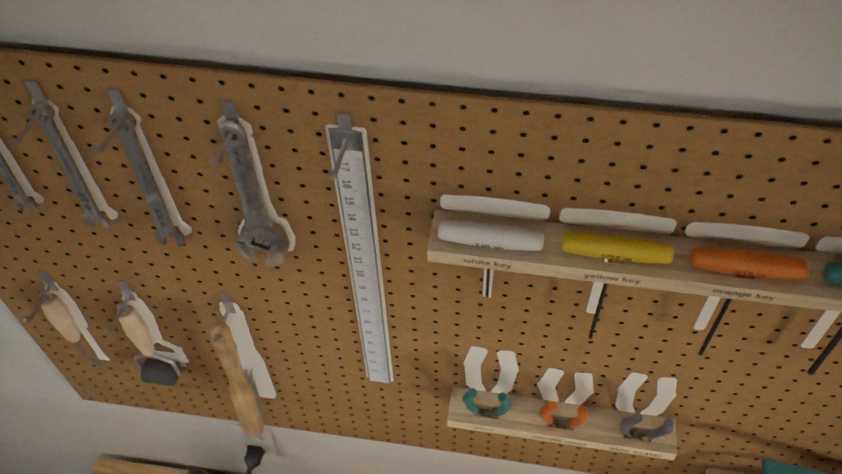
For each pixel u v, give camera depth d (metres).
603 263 0.724
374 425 1.211
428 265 0.846
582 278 0.732
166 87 0.691
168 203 0.829
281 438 1.374
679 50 0.604
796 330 0.834
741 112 0.642
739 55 0.599
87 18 0.672
